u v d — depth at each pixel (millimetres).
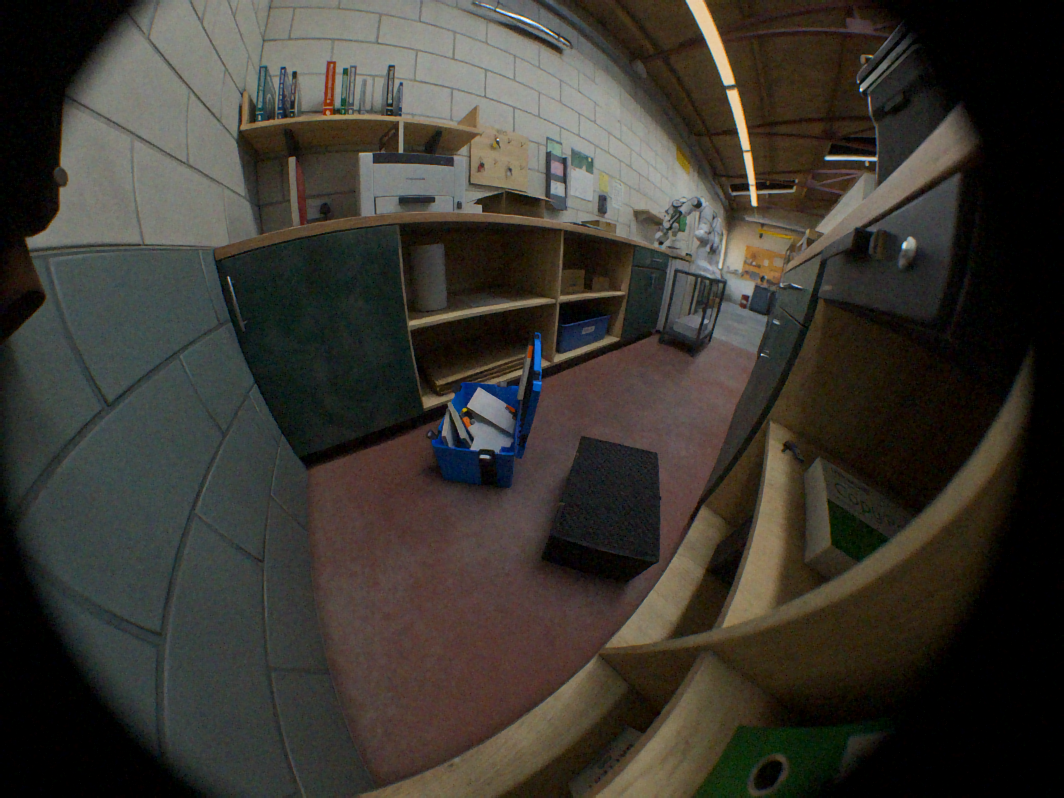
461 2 460
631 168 1855
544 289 1310
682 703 62
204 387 289
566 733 146
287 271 504
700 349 2029
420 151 932
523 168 1255
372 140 740
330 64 357
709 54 783
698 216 3385
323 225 516
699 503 581
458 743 150
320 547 514
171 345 199
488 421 949
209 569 143
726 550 357
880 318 72
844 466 209
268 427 561
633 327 1891
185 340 240
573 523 506
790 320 390
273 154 530
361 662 271
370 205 641
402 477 820
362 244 616
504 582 514
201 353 292
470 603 456
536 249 1259
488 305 1114
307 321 601
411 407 973
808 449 277
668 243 2883
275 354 564
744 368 1676
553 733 148
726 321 3373
